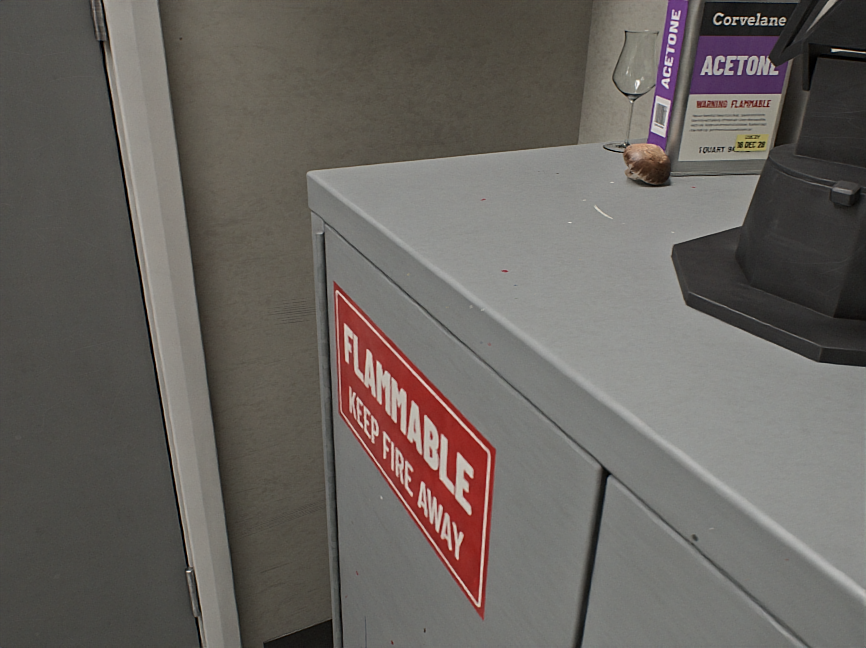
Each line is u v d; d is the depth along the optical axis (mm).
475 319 456
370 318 633
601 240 554
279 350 988
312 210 722
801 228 419
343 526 840
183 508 1021
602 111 1010
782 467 306
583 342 404
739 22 671
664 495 326
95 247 832
